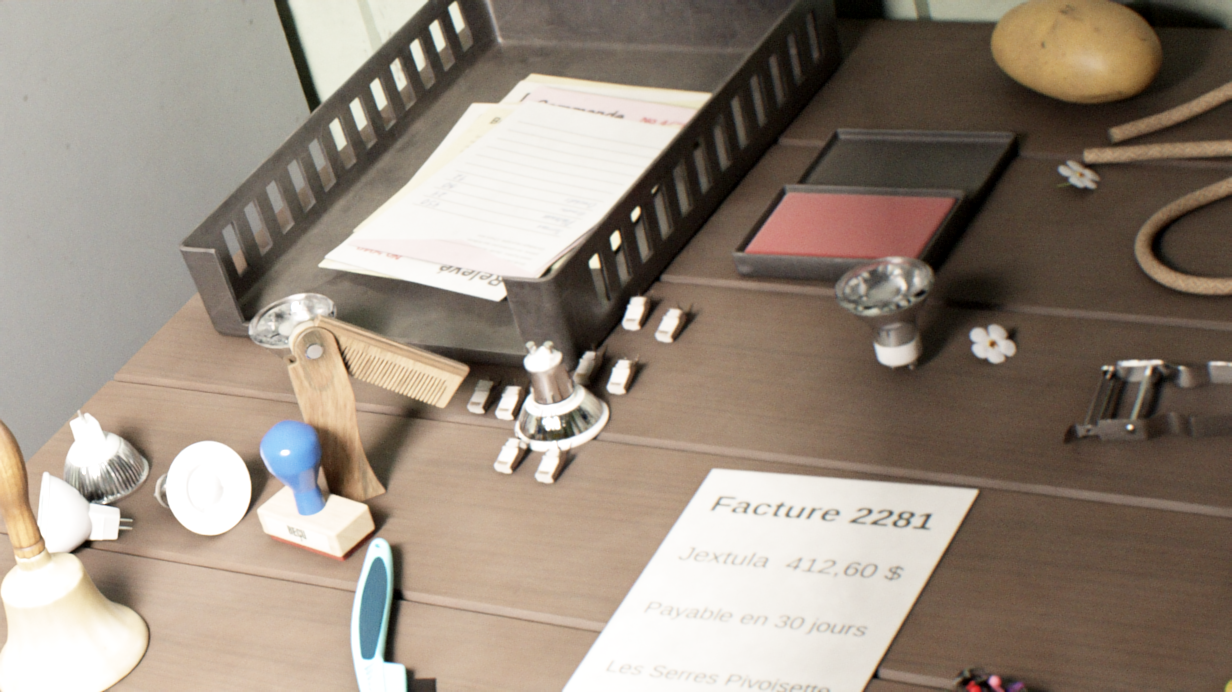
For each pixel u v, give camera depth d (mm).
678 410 1771
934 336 1754
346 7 2355
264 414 1899
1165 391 1651
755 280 1855
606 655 1611
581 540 1700
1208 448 1603
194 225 2302
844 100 1992
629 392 1800
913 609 1570
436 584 1707
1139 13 1982
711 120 1912
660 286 1881
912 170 1895
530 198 1989
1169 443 1615
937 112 1946
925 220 1826
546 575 1684
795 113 1991
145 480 1877
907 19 2079
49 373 2200
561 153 2023
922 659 1538
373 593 1695
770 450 1714
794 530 1648
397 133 2113
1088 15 1872
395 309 1943
